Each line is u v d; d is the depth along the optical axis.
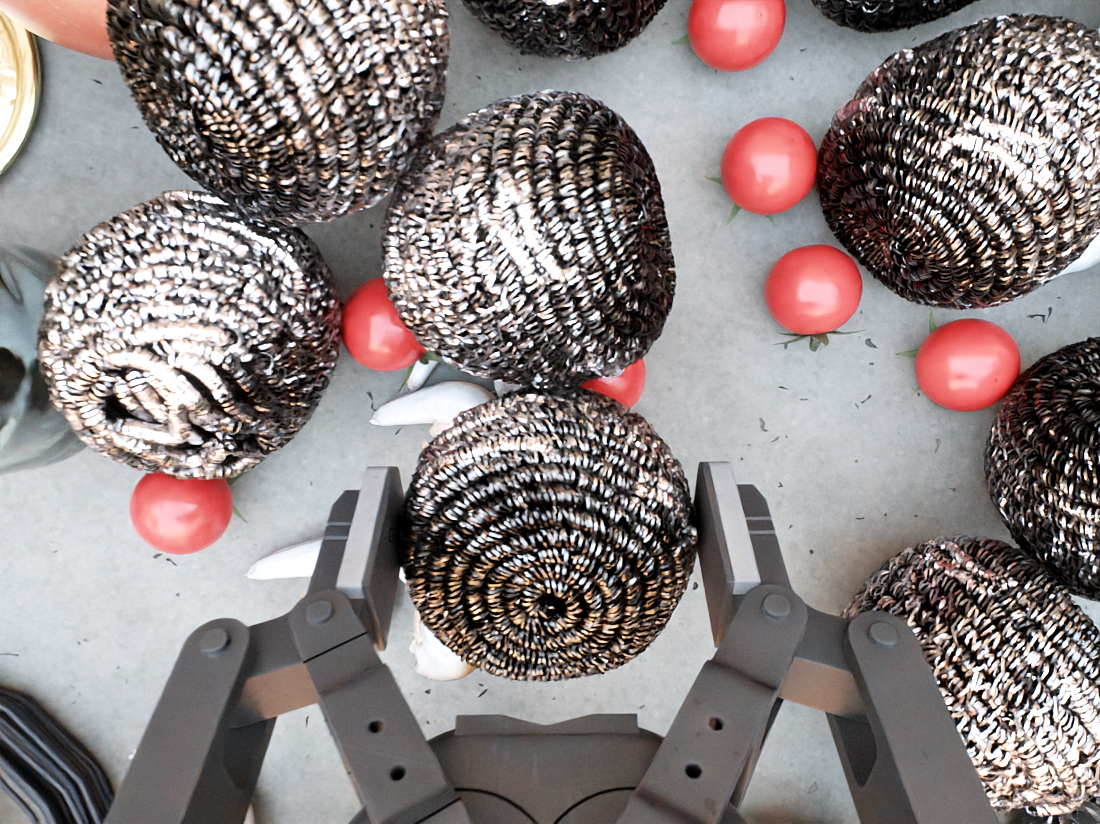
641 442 0.184
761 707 0.132
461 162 0.173
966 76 0.187
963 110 0.186
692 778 0.124
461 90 0.247
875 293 0.250
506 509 0.171
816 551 0.253
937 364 0.228
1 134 0.244
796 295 0.225
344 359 0.249
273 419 0.196
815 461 0.252
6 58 0.243
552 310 0.174
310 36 0.154
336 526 0.179
